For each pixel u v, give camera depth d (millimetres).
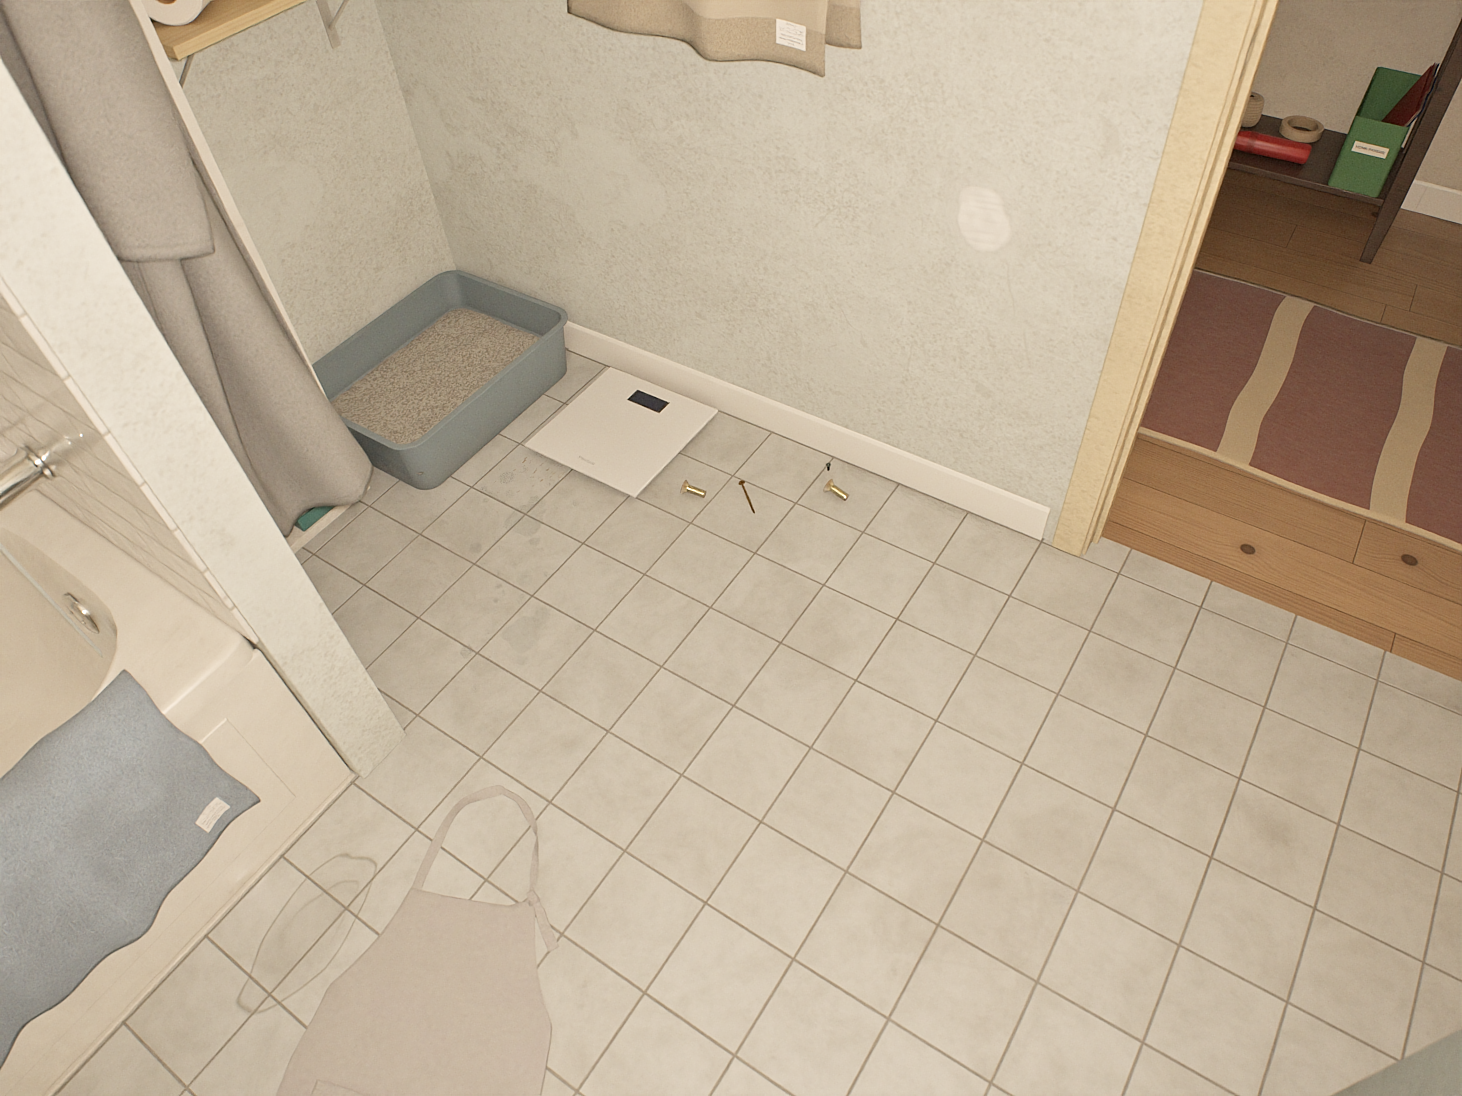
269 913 1443
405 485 2034
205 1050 1316
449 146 2057
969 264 1530
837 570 1820
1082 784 1511
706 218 1782
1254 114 2477
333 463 1295
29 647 1614
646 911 1419
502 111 1893
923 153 1444
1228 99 1156
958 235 1505
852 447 1968
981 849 1452
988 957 1348
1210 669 1633
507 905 1433
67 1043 1284
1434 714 1550
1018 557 1817
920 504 1918
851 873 1441
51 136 880
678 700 1654
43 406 1064
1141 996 1301
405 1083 1275
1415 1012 1260
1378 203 2265
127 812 1202
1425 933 1327
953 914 1391
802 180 1603
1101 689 1621
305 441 1261
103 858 1200
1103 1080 1236
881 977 1339
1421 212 2508
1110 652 1668
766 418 2061
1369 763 1502
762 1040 1294
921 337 1685
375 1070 1287
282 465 1309
